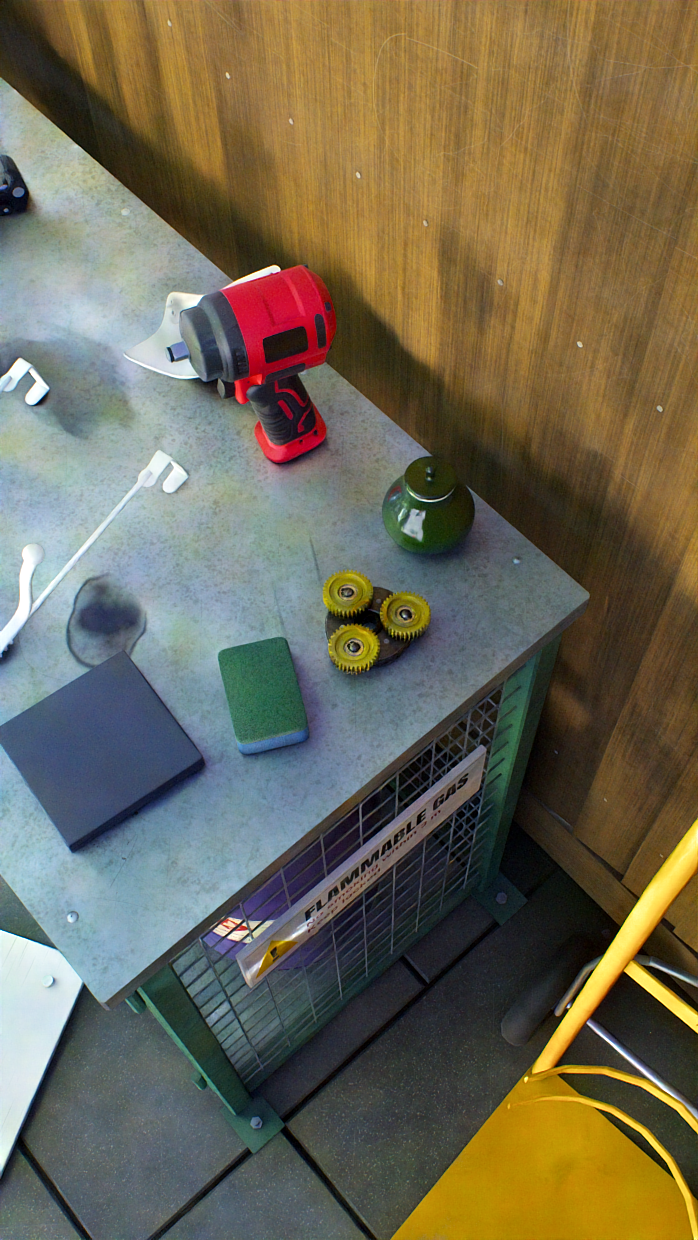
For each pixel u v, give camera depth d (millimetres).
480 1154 1788
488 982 1912
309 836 1079
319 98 1195
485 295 1170
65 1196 1775
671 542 1192
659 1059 1855
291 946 1355
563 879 1987
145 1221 1758
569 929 1950
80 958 1018
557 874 1991
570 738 1660
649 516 1189
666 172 901
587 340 1092
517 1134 1800
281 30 1166
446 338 1282
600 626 1399
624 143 910
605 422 1153
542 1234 1737
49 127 1503
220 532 1218
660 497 1156
